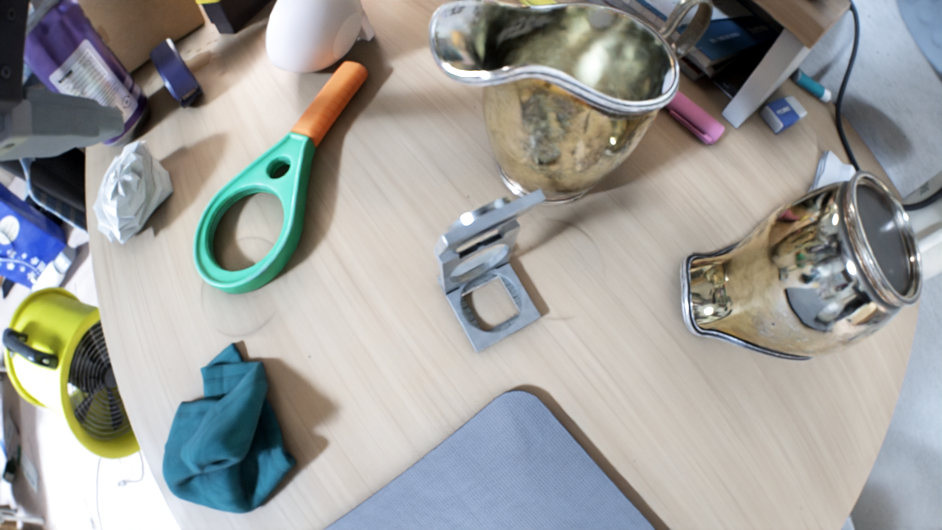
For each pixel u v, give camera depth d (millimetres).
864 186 89
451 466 136
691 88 219
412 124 196
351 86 192
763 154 203
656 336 159
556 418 143
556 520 128
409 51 219
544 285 166
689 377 152
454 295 159
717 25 212
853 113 231
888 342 157
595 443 143
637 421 146
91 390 559
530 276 167
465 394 149
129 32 189
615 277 168
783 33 135
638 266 171
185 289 160
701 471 137
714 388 150
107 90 151
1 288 852
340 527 125
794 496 128
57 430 700
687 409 147
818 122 226
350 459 138
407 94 204
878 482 341
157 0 189
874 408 141
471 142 192
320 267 166
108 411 632
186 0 212
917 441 249
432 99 203
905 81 152
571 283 167
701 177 191
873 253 79
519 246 172
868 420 139
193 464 105
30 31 75
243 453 116
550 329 159
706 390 150
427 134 194
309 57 178
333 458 138
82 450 696
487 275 165
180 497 115
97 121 89
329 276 165
